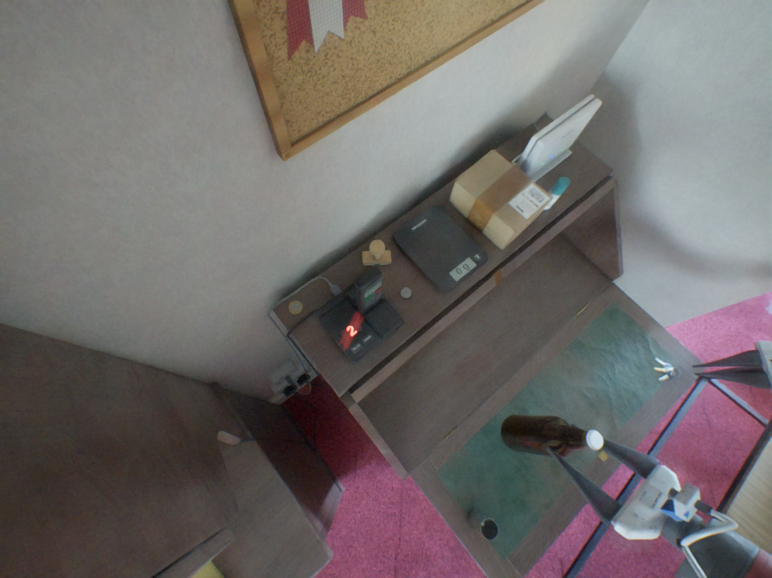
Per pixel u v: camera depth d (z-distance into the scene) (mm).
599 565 1553
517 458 987
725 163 1094
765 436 1215
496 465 979
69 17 277
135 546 347
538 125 1015
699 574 524
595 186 962
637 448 1712
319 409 1706
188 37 335
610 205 1022
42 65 287
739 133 1029
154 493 423
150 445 482
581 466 988
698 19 959
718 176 1126
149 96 351
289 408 1702
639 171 1295
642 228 1414
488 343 1089
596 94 1253
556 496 962
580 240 1179
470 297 838
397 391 1031
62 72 297
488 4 557
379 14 439
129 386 539
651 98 1138
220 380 1024
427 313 820
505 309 1128
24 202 351
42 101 303
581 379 1066
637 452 695
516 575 902
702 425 1760
